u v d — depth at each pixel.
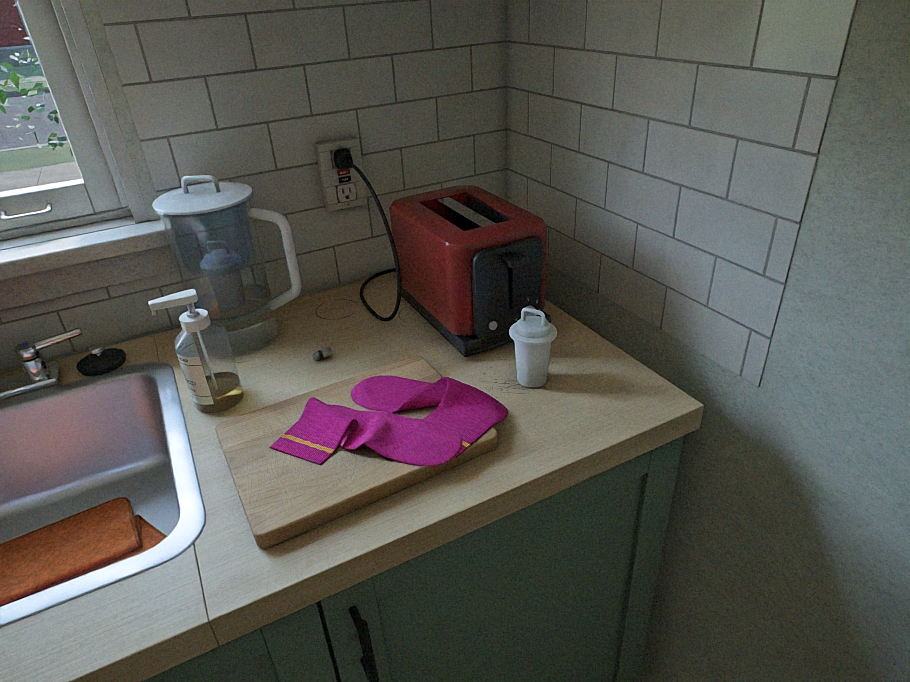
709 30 0.736
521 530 0.769
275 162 1.021
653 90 0.839
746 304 0.801
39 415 0.899
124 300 1.006
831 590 0.812
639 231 0.943
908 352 0.637
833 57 0.619
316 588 0.613
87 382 0.921
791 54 0.656
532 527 0.790
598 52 0.915
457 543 0.720
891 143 0.596
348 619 0.689
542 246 0.883
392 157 1.112
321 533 0.648
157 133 0.922
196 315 0.791
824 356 0.725
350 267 1.170
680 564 1.093
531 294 0.913
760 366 0.809
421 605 0.754
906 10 0.554
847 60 0.611
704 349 0.891
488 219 0.911
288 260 0.930
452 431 0.739
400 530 0.646
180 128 0.933
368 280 1.169
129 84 0.880
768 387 0.810
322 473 0.695
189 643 0.567
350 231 1.138
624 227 0.970
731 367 0.854
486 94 1.143
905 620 0.727
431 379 0.844
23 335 0.959
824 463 0.766
